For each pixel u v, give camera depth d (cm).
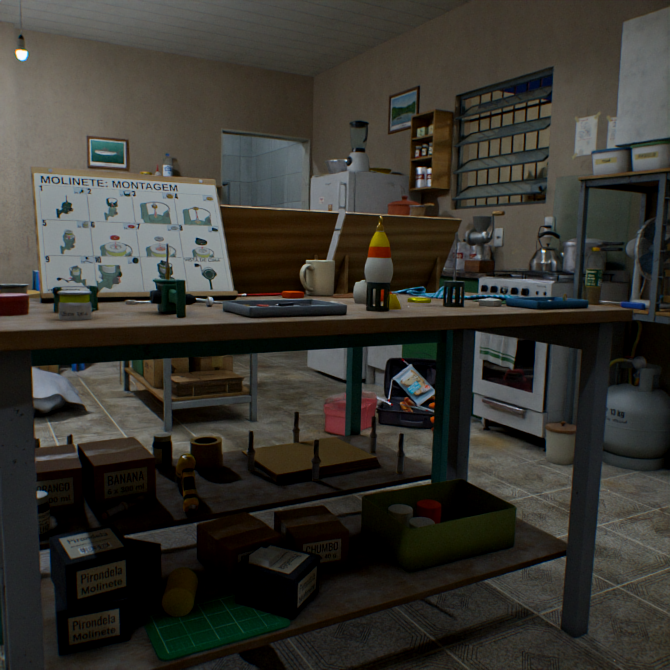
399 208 456.4
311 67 609.8
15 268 524.0
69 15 483.5
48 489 182.3
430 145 463.0
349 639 165.2
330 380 498.8
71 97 539.1
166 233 153.4
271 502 197.3
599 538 228.0
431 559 158.1
